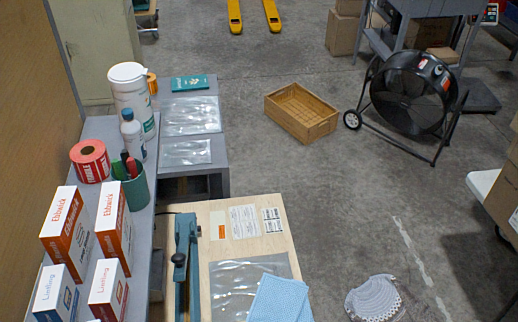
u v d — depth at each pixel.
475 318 2.217
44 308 0.676
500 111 3.712
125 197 0.874
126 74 1.066
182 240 1.309
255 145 3.316
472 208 2.820
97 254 0.895
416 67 2.873
